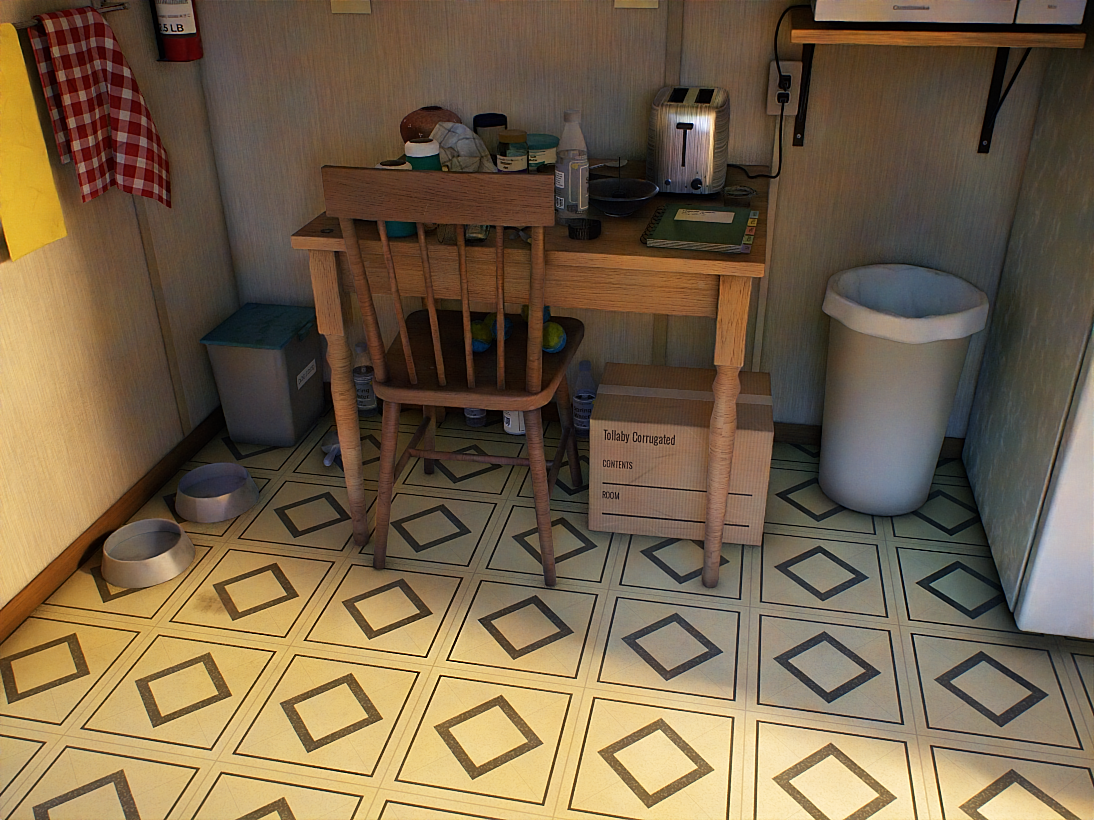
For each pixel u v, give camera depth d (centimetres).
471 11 231.8
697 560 220.9
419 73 241.1
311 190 261.5
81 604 209.4
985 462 227.8
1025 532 193.1
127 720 180.0
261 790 165.7
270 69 248.4
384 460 208.9
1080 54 185.8
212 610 207.2
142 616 205.7
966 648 194.7
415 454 227.6
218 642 198.4
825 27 184.6
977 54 214.2
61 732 177.6
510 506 240.9
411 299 270.6
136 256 233.0
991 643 195.9
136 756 172.5
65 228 197.9
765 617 203.5
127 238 229.0
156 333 243.8
